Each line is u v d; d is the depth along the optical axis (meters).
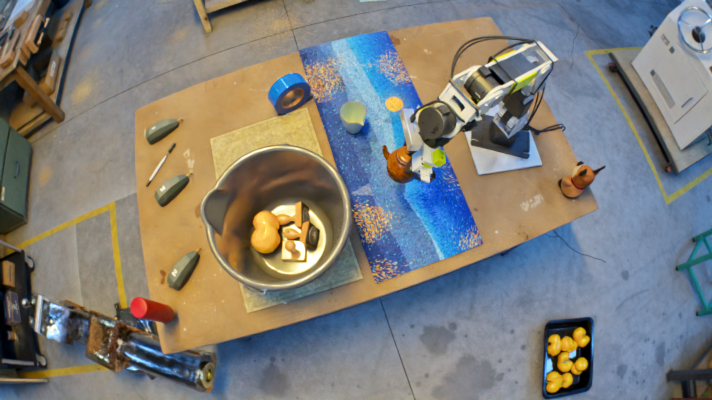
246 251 1.005
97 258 1.820
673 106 1.916
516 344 1.735
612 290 1.823
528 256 1.891
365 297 1.032
